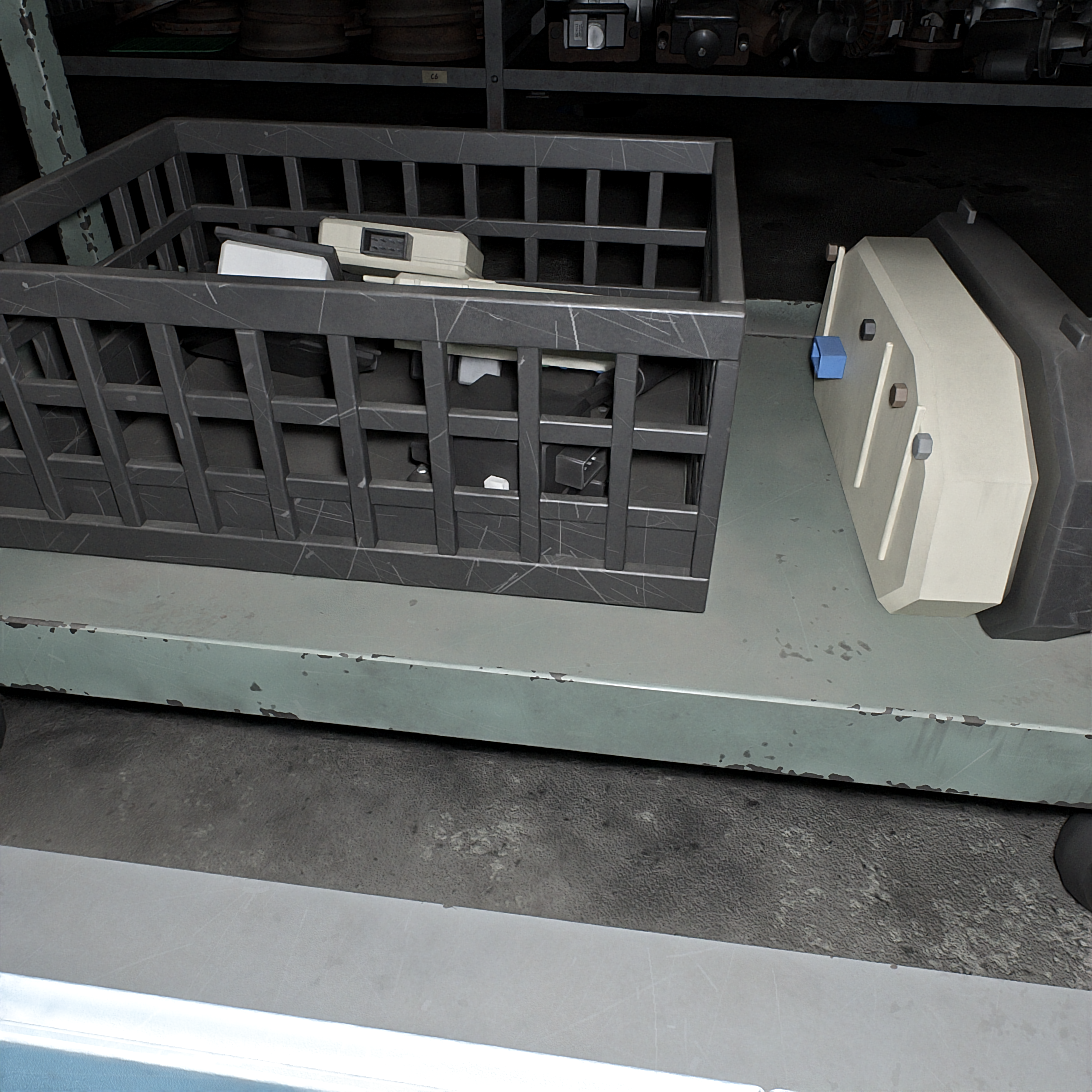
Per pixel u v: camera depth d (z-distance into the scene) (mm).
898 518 463
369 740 646
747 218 1577
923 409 432
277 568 500
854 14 1835
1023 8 1916
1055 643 471
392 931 403
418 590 503
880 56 1934
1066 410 408
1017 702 438
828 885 556
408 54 1858
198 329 593
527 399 418
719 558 527
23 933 401
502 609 490
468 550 482
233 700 448
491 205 1631
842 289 606
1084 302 1285
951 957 520
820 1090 351
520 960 392
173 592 501
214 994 380
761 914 541
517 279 689
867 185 1737
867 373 534
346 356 419
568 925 405
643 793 610
